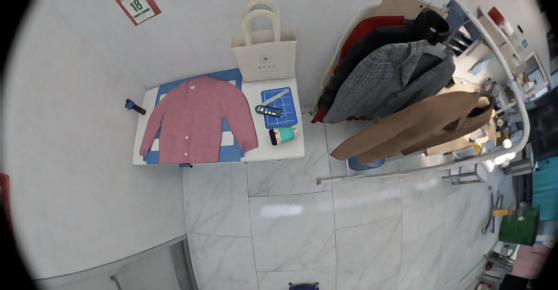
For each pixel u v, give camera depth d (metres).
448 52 0.313
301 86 1.318
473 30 0.369
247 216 1.433
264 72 0.878
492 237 0.989
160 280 0.794
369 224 1.376
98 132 0.565
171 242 1.087
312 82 1.267
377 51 0.371
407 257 1.225
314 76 1.186
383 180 1.486
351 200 1.450
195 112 0.898
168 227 1.124
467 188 1.366
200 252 1.321
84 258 0.238
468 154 1.498
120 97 0.748
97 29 0.346
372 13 0.434
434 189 1.418
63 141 0.298
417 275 1.126
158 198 1.093
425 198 1.400
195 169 1.556
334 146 1.592
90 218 0.398
